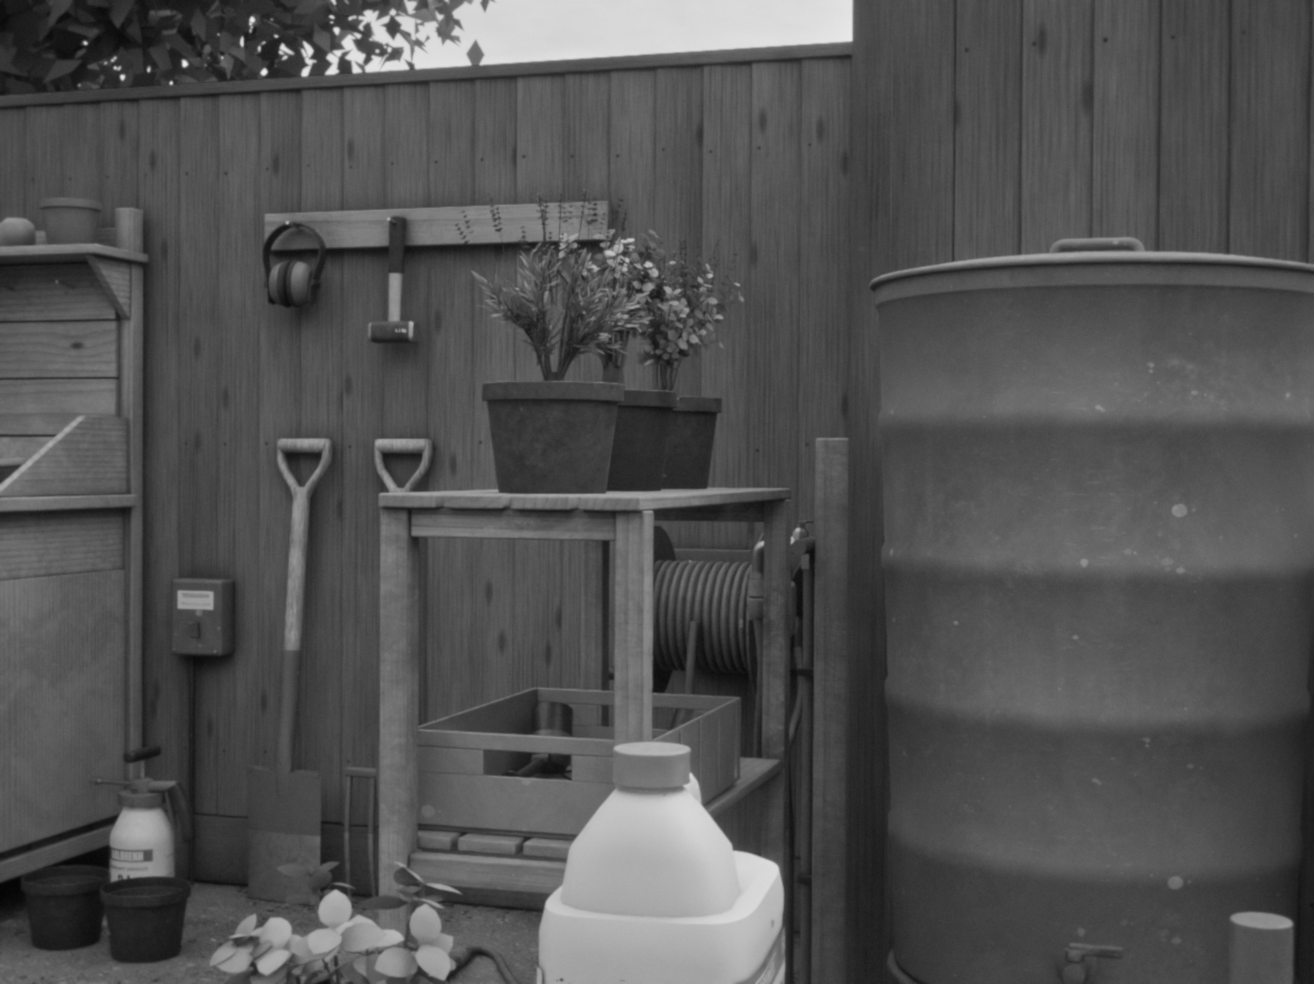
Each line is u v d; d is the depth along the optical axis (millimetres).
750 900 1064
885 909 2847
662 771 1043
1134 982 2102
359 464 3935
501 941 3590
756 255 3664
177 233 4064
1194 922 2106
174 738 4085
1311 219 2646
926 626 2224
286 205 3980
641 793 1047
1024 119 2766
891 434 2292
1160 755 2089
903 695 2276
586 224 3743
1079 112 2746
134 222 4029
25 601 3695
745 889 1079
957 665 2182
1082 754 2099
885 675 2842
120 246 4031
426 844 2097
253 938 1715
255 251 4006
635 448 2309
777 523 2652
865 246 2841
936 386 2193
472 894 3869
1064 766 2107
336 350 3951
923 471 2219
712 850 1038
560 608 3806
